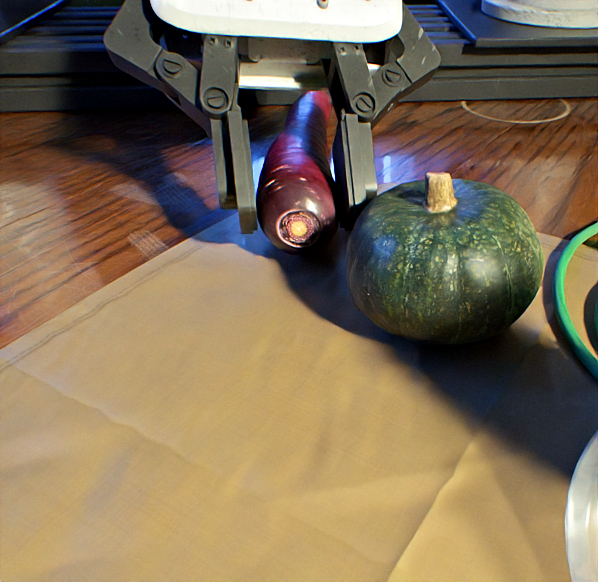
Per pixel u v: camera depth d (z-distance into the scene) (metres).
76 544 0.147
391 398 0.189
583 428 0.181
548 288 0.240
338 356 0.205
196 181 0.316
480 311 0.182
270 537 0.149
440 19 0.464
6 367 0.197
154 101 0.400
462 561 0.145
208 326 0.217
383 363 0.202
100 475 0.163
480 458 0.171
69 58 0.375
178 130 0.375
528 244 0.188
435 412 0.185
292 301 0.230
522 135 0.380
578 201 0.307
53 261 0.251
